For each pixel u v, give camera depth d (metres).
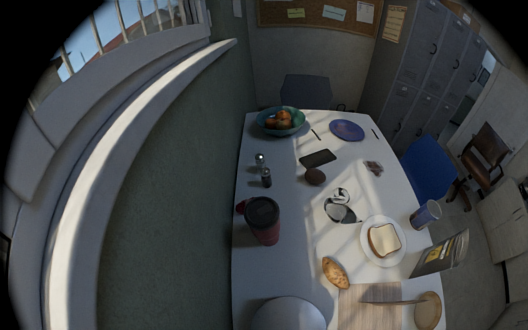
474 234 1.277
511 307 0.619
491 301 0.898
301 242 0.520
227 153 0.555
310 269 0.486
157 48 0.139
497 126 0.769
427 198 0.831
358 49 0.885
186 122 0.264
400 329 0.393
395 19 0.412
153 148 0.181
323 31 0.763
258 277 0.476
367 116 0.836
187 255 0.277
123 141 0.094
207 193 0.387
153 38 0.113
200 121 0.325
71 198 0.065
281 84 1.270
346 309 0.432
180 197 0.265
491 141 0.825
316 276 0.477
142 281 0.153
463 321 0.895
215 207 0.439
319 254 0.504
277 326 0.328
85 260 0.059
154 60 0.164
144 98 0.124
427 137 0.731
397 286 0.452
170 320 0.189
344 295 0.450
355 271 0.480
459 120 2.331
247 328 0.414
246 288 0.462
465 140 1.479
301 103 1.190
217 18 0.271
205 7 0.195
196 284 0.294
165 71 0.190
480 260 1.137
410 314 0.412
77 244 0.053
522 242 0.592
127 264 0.133
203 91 0.313
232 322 0.460
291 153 0.676
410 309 0.419
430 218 0.447
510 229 0.803
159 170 0.201
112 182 0.088
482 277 1.049
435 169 0.748
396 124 1.209
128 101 0.137
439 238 1.273
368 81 1.134
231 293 0.500
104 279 0.096
